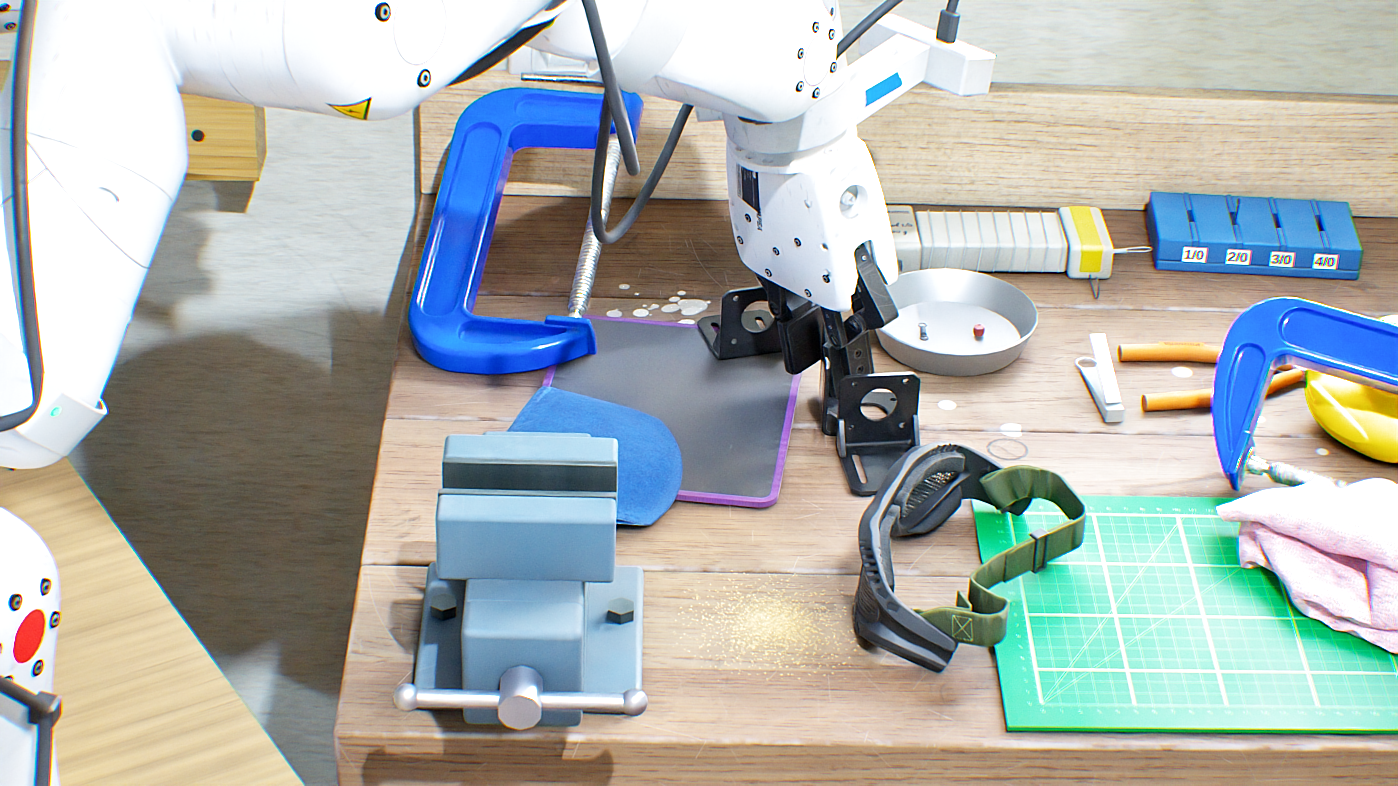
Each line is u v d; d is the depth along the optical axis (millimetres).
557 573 1419
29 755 1148
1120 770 1471
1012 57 1931
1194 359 1793
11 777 1142
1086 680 1503
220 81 1201
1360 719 1479
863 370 1697
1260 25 1918
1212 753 1466
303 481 2114
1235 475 1646
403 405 1728
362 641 1522
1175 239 1886
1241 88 1944
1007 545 1610
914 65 1652
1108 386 1739
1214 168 1953
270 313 2036
